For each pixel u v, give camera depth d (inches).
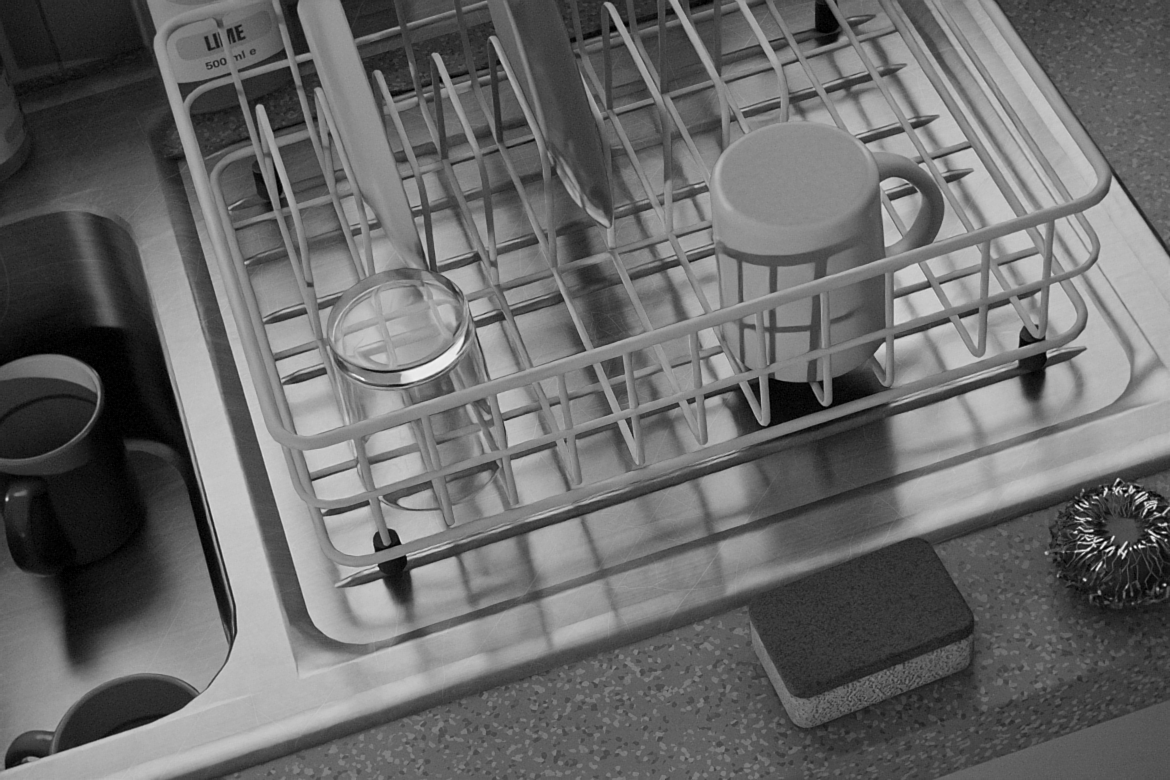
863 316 44.23
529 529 44.67
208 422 47.11
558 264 49.19
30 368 53.34
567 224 49.77
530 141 50.52
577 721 41.59
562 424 46.32
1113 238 47.48
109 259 52.53
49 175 52.49
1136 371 45.41
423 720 41.98
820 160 43.34
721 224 43.14
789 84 51.96
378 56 53.97
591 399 46.66
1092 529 41.60
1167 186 48.37
